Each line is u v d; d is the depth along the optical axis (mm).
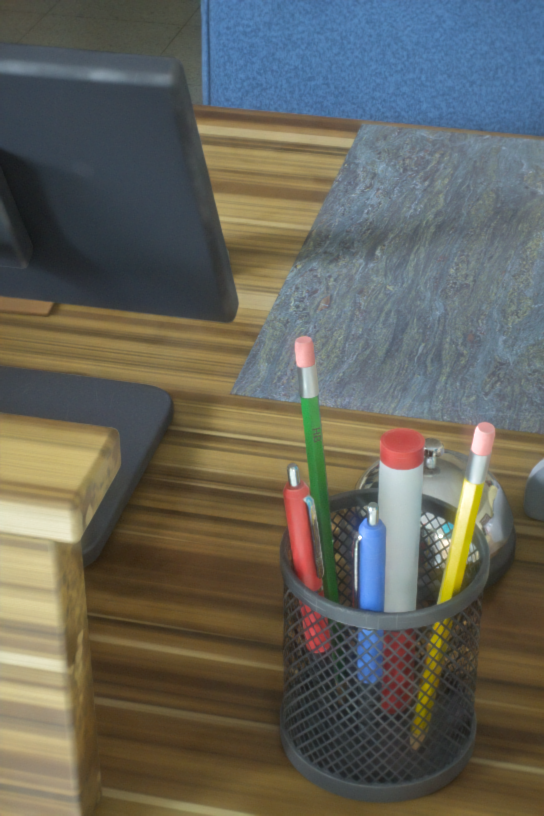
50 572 594
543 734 716
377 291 1034
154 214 772
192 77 3309
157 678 746
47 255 823
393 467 651
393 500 659
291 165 1187
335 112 1905
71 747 640
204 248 788
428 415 919
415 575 684
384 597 637
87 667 642
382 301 1024
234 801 685
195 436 905
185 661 755
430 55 1853
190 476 874
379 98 1888
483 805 682
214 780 694
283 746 707
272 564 813
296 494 632
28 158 755
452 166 1183
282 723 708
